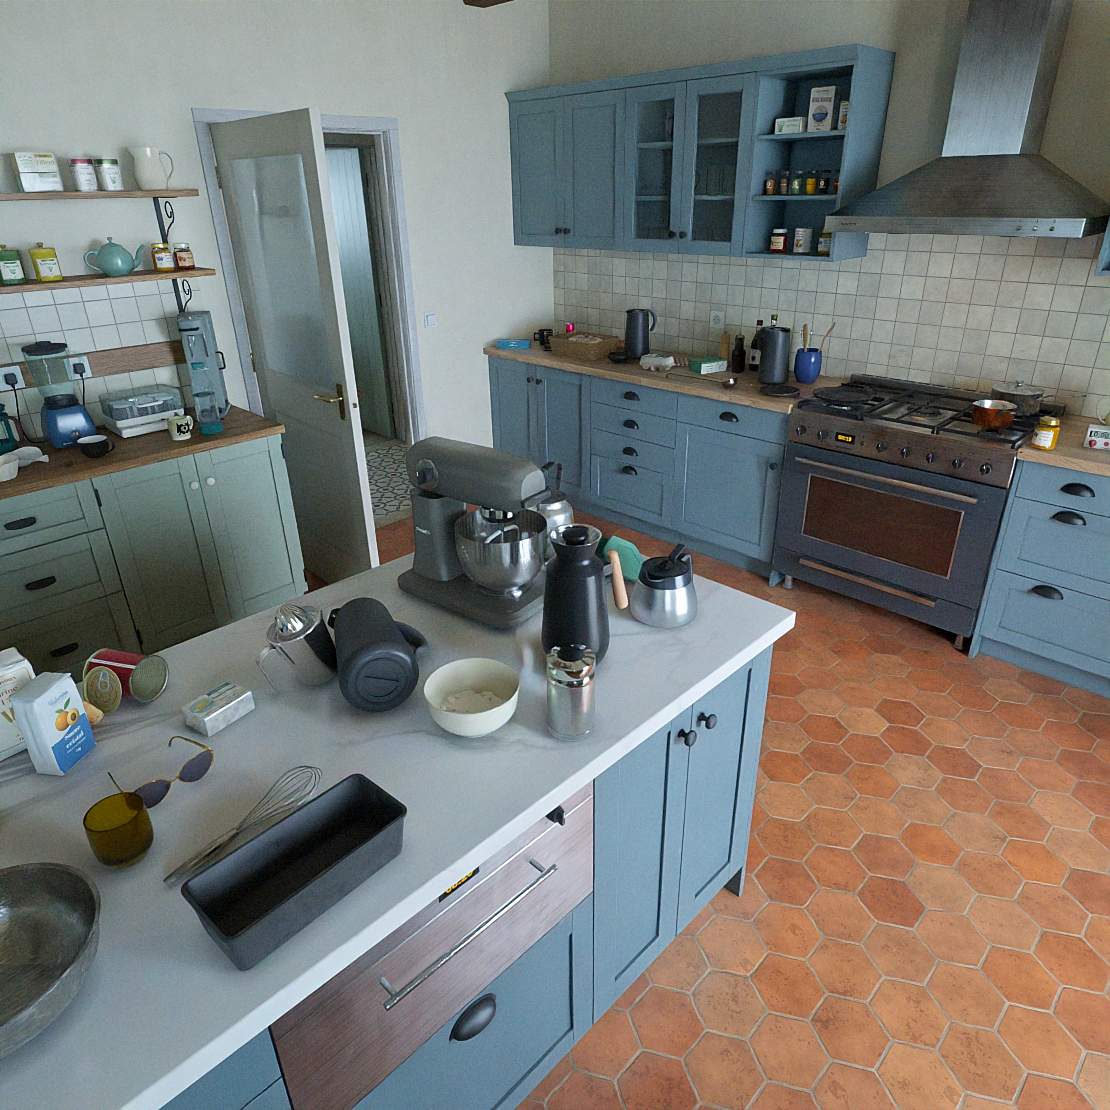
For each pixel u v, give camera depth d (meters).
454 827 1.154
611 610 1.733
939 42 3.015
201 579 3.176
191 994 0.921
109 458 2.835
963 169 2.830
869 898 2.092
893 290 3.430
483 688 1.420
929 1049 1.726
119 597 2.952
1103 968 1.895
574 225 4.187
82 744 1.302
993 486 2.850
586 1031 1.651
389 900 1.037
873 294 3.496
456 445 1.704
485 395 4.737
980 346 3.254
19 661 1.290
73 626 2.872
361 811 1.163
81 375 3.086
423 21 3.750
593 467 4.316
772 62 3.154
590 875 1.460
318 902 0.999
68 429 2.934
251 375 3.642
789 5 3.359
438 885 1.078
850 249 3.340
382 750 1.315
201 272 3.138
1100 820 2.330
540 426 4.521
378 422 6.070
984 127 2.795
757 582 3.755
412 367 4.284
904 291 3.398
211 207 3.303
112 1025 0.888
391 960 1.108
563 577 1.399
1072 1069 1.682
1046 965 1.905
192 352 3.250
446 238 4.206
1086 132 2.786
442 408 4.528
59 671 2.876
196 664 1.566
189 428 3.051
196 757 1.308
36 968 0.953
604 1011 1.688
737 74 3.286
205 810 1.195
